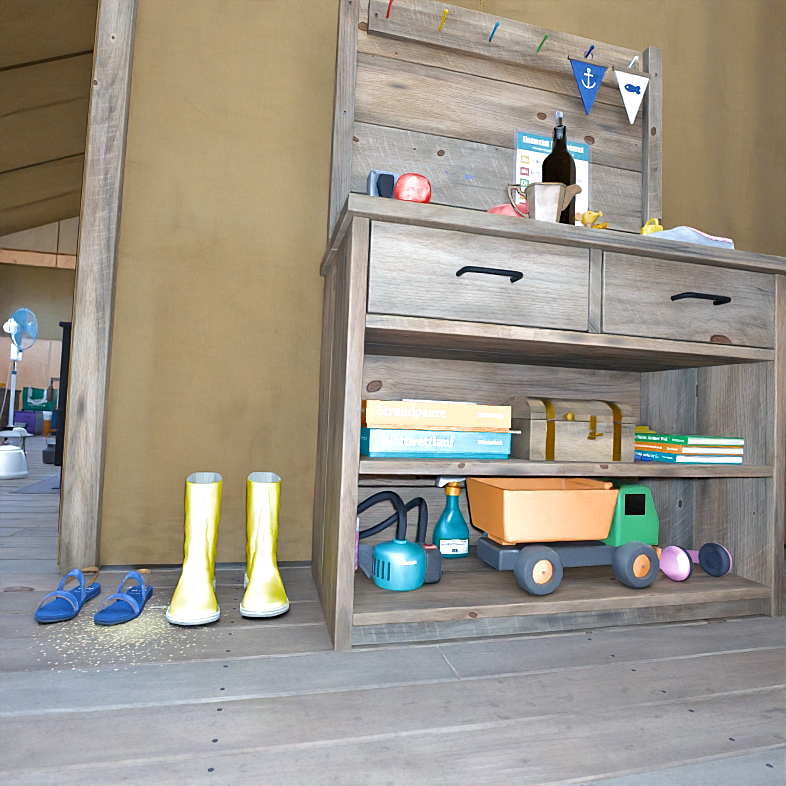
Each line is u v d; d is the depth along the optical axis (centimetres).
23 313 497.9
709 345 99.0
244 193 123.1
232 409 120.9
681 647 86.0
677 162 153.1
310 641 83.4
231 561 120.1
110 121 113.6
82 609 91.9
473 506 103.8
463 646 83.9
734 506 110.2
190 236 119.1
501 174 131.0
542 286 90.4
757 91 162.4
